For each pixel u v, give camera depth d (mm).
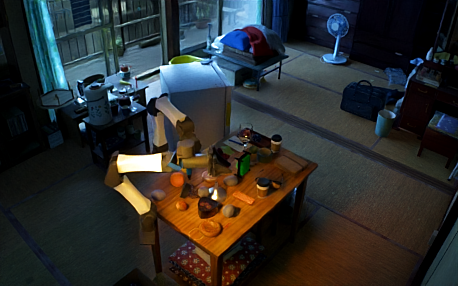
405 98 3645
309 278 2347
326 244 2586
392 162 3401
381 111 3746
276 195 1983
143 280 2130
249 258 2280
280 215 2740
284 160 2173
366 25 5094
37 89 3291
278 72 4972
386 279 2333
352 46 5373
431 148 3350
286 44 5880
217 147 2329
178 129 1803
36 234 2549
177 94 2601
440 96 3394
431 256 2294
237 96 4371
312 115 4064
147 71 4884
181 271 2317
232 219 1831
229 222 1814
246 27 4630
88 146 3470
